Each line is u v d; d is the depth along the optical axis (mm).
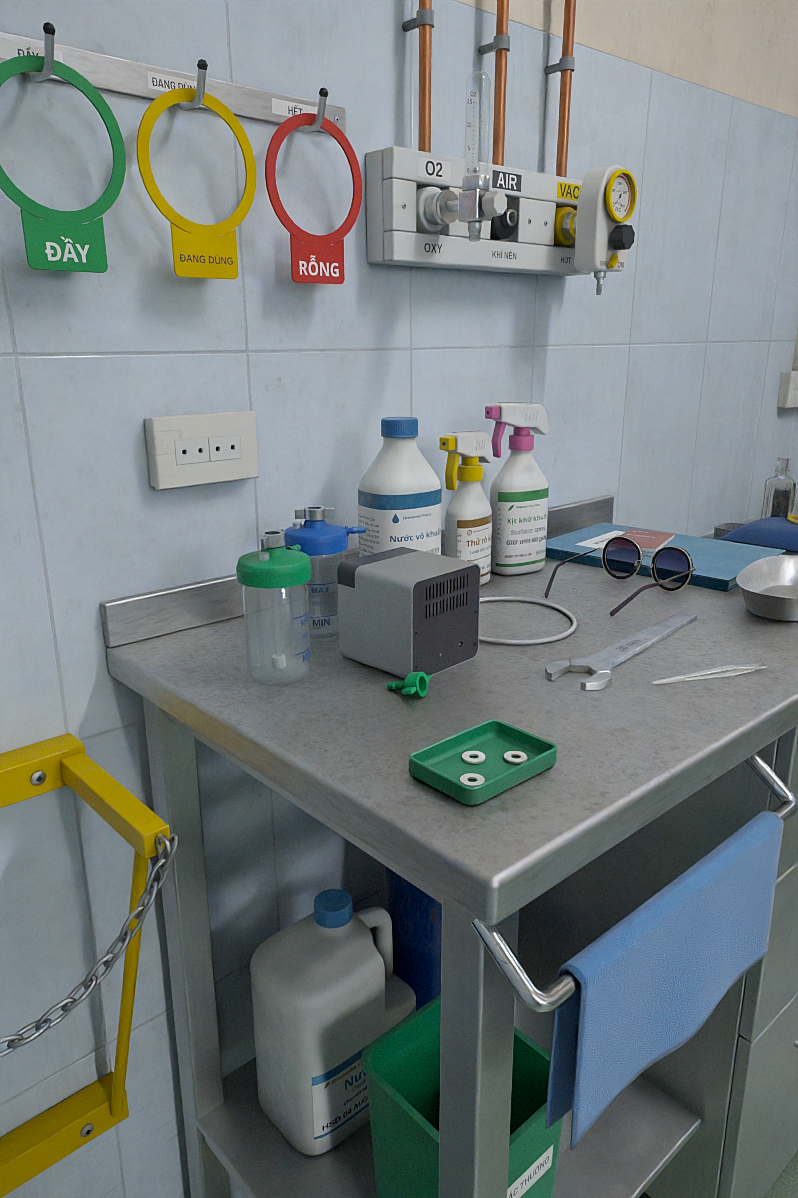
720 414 1677
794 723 784
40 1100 985
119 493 885
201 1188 1103
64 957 964
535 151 1179
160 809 952
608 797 608
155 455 879
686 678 813
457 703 763
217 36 851
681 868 1017
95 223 774
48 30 698
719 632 943
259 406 974
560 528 1387
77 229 765
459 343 1163
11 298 777
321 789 639
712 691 787
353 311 1033
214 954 1111
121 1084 970
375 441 1101
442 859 546
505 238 1107
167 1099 1113
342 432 1062
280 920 1178
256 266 933
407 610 785
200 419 902
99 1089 1016
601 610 1019
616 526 1392
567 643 911
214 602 975
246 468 953
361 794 613
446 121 1064
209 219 886
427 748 648
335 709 752
